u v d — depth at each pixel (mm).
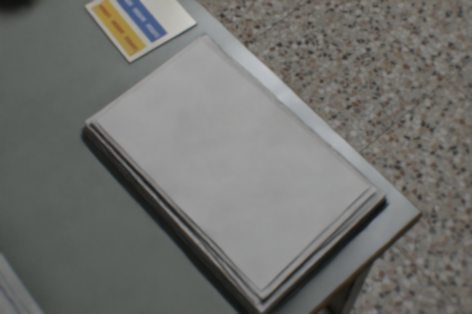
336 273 633
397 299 1397
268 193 645
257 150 668
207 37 747
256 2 1796
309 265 617
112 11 790
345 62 1695
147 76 717
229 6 1790
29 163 696
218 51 735
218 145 672
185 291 627
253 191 646
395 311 1385
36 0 804
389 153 1565
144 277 634
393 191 674
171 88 706
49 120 721
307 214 633
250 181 651
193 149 670
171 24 780
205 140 675
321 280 630
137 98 701
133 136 679
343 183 649
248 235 624
